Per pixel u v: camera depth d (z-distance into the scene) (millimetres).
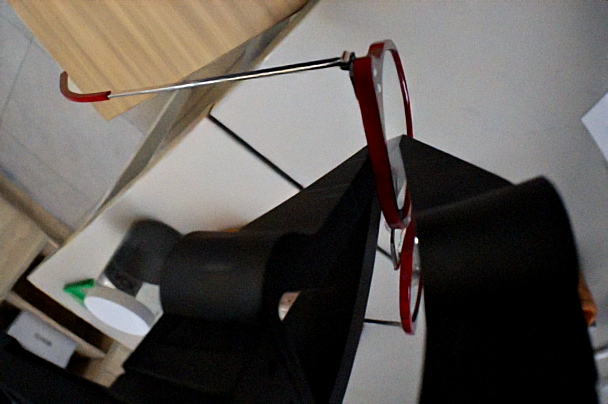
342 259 78
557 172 186
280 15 268
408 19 200
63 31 355
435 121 219
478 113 202
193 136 308
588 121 161
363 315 69
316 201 74
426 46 202
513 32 172
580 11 143
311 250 57
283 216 73
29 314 1536
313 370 60
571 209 188
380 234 279
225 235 59
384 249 285
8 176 1951
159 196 361
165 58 324
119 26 328
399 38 208
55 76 1429
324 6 219
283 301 352
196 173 326
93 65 360
